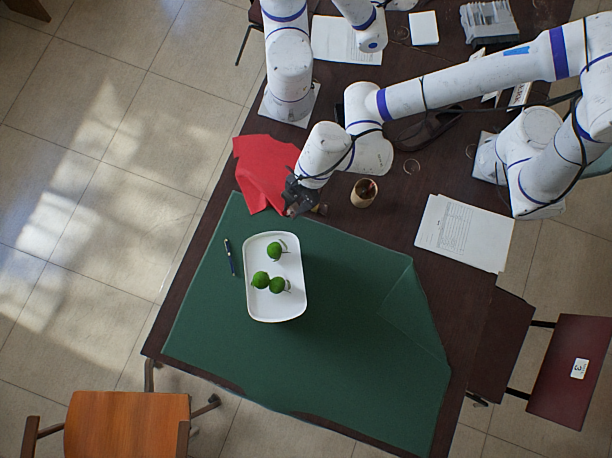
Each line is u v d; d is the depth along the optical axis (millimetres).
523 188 1396
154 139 2518
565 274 2439
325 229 1666
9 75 2569
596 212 2528
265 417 2212
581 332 1644
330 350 1568
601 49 911
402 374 1560
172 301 1585
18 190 2419
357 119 1200
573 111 1000
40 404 2183
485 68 1046
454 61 1851
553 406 1590
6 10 2663
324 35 1853
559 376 1631
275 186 1691
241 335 1567
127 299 2313
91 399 1780
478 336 1601
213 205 1670
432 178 1730
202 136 2534
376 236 1669
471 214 1686
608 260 2467
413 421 1526
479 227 1676
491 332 1870
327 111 1776
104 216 2407
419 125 1705
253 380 1534
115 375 2227
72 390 2203
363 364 1562
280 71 1479
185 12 2711
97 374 2225
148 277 2343
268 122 1755
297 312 1460
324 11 1880
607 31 909
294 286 1481
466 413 2255
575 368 1589
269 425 2204
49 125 2511
